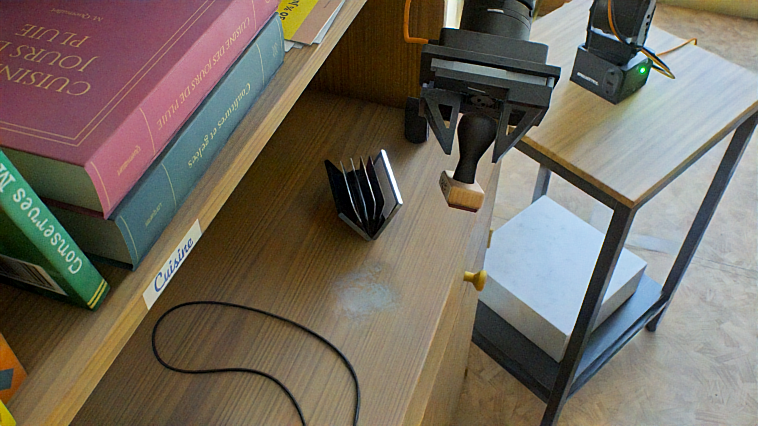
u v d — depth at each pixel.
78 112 0.366
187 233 0.422
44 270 0.347
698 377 1.671
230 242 0.881
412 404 0.748
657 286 1.663
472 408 1.613
